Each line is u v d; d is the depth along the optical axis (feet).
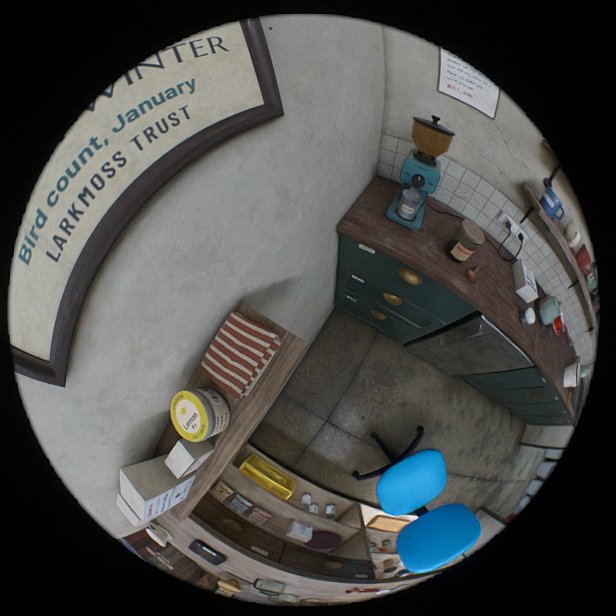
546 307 0.774
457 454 2.554
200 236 0.574
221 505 1.257
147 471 0.412
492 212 1.222
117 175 0.176
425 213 1.717
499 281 1.273
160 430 0.740
